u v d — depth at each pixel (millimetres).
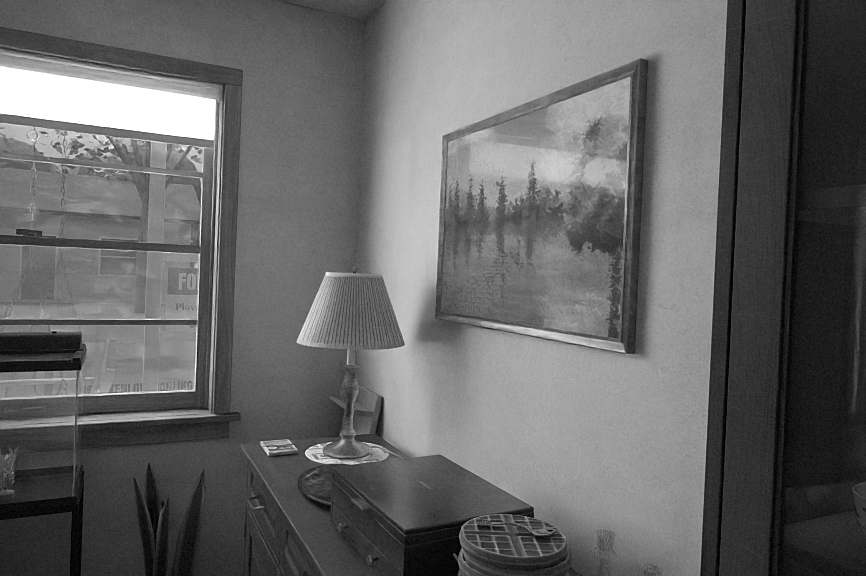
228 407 2366
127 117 2248
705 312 1036
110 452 2208
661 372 1116
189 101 2339
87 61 2140
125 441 2215
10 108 2091
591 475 1272
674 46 1113
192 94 2315
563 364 1363
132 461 2240
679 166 1095
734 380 586
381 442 2089
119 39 2181
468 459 1717
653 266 1141
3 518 1735
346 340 1793
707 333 1031
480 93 1722
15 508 1750
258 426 2435
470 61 1778
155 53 2234
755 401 566
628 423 1184
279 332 2461
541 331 1412
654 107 1151
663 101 1132
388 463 1455
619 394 1208
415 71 2117
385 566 1149
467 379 1736
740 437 578
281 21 2428
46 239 2188
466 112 1789
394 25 2299
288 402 2485
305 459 1868
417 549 1096
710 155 1037
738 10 594
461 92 1820
